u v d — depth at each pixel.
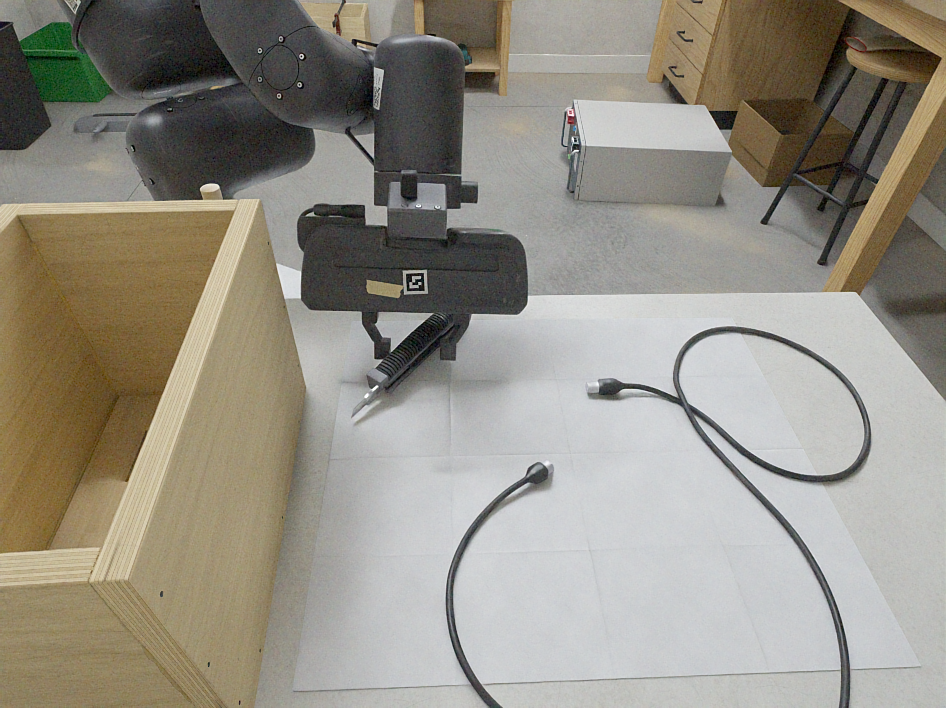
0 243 0.386
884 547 0.453
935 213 2.233
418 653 0.389
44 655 0.259
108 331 0.475
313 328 0.616
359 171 2.520
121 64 0.552
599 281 2.005
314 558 0.435
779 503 0.478
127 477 0.465
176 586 0.263
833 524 0.466
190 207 0.414
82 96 2.942
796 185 2.521
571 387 0.564
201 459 0.297
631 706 0.371
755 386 0.571
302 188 2.405
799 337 0.625
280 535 0.442
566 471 0.495
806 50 2.692
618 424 0.533
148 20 0.551
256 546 0.382
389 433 0.519
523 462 0.501
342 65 0.464
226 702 0.318
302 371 0.572
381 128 0.493
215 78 0.615
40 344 0.422
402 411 0.538
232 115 0.571
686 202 2.376
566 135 2.829
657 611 0.413
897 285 2.031
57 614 0.236
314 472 0.489
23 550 0.396
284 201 2.328
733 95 2.813
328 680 0.376
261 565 0.391
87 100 2.956
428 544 0.445
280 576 0.425
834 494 0.487
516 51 3.358
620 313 0.646
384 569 0.430
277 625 0.401
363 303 0.534
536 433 0.523
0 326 0.383
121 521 0.240
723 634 0.403
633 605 0.416
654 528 0.459
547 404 0.548
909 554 0.450
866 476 0.500
